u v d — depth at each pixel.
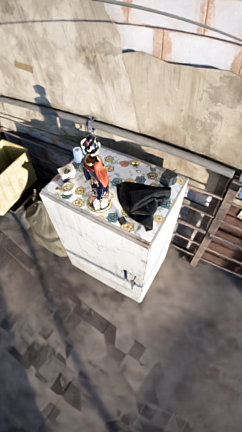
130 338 1.486
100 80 1.117
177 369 1.341
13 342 1.438
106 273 1.462
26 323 1.533
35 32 1.065
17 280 1.743
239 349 1.392
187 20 0.458
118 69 1.022
